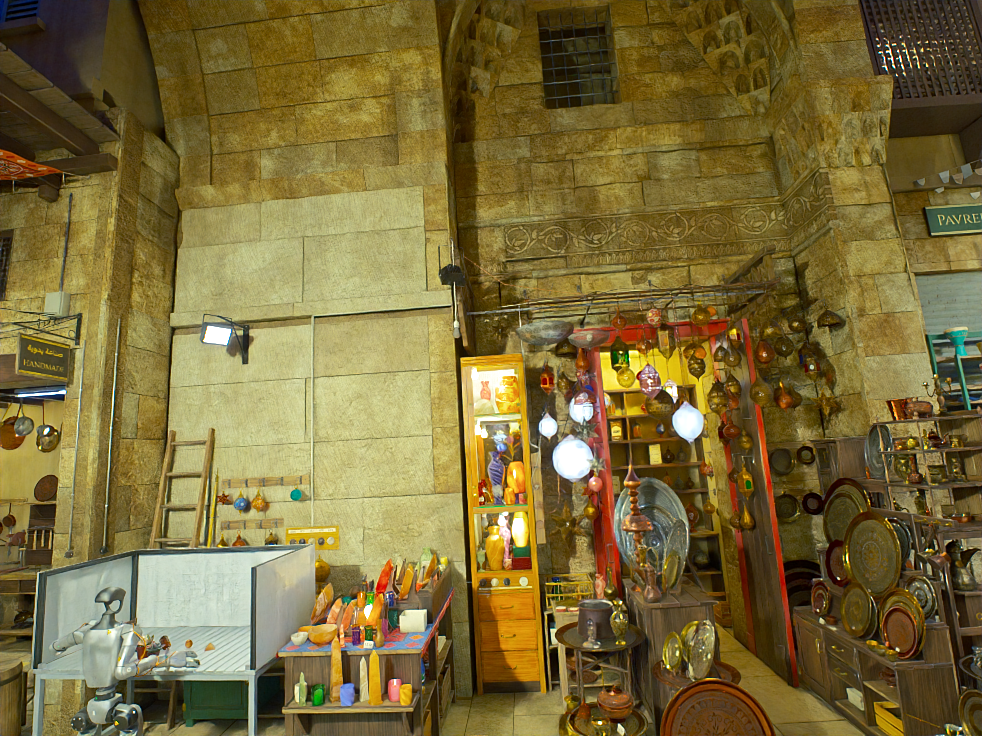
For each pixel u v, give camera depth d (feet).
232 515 14.428
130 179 14.206
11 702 10.985
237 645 10.356
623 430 21.448
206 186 16.096
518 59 19.013
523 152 18.185
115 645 8.378
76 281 13.259
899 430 13.528
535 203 17.935
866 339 14.017
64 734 11.246
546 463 16.329
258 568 9.378
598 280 17.349
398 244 15.631
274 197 16.114
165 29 15.871
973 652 10.019
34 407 21.533
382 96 16.224
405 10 15.500
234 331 14.773
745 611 15.080
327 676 9.352
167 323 15.439
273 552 11.896
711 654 9.163
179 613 11.873
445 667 12.847
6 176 12.681
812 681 11.867
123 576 11.799
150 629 11.671
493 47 18.736
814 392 16.087
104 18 14.851
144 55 16.412
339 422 14.732
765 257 14.113
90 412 12.562
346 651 9.334
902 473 11.397
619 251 17.481
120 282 13.613
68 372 12.526
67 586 10.324
